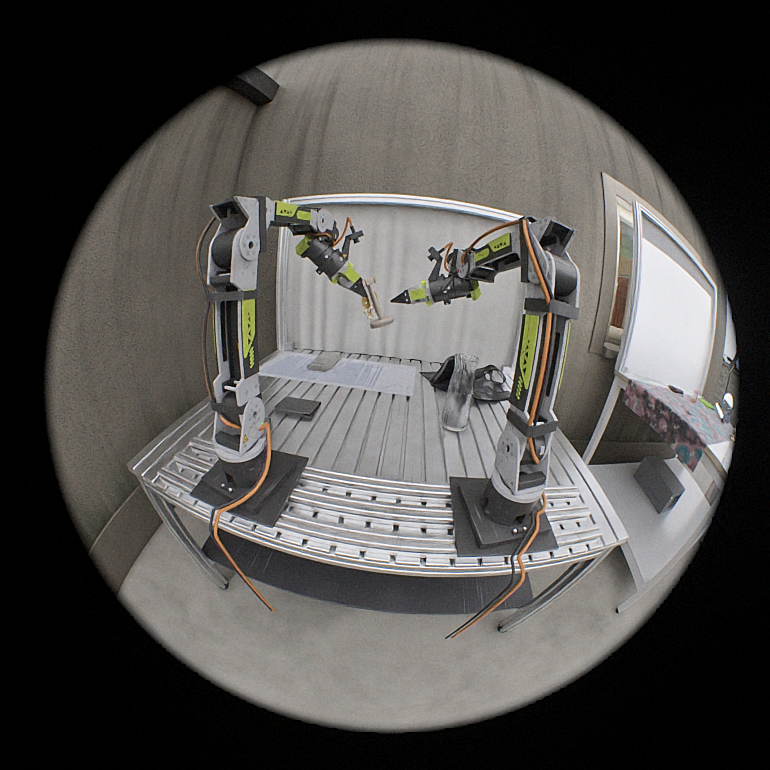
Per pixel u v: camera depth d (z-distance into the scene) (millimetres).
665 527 652
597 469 1221
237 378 397
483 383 948
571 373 1301
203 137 581
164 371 936
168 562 657
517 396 348
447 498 470
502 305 1130
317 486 483
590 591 680
